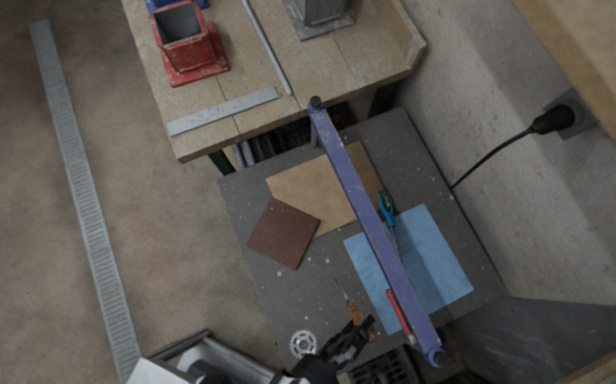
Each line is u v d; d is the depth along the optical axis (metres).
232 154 1.507
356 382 1.432
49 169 1.697
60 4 1.966
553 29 0.235
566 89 0.534
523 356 0.976
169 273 1.564
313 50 0.889
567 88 0.532
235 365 1.323
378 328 0.802
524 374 1.012
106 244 1.596
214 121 0.832
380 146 0.925
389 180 0.900
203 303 1.529
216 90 0.857
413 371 1.367
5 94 1.809
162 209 1.644
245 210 0.877
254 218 0.871
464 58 0.725
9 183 1.677
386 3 0.861
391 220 0.842
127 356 1.467
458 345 1.473
